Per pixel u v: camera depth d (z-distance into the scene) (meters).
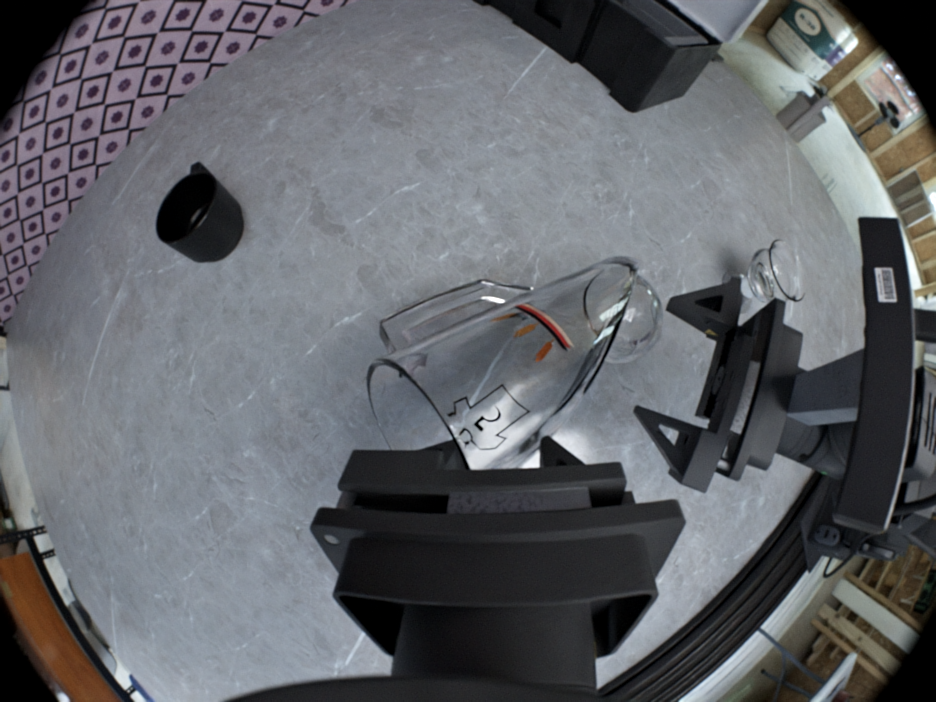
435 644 0.070
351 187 0.384
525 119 0.407
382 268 0.377
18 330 0.322
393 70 0.406
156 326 0.354
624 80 0.377
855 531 0.249
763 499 0.380
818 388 0.123
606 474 0.100
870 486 0.057
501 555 0.086
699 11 0.286
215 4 0.250
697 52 0.294
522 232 0.390
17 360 0.317
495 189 0.393
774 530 0.375
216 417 0.351
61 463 0.317
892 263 0.061
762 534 0.376
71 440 0.325
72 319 0.342
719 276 0.404
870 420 0.065
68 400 0.330
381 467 0.113
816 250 0.431
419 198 0.387
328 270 0.374
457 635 0.070
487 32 0.425
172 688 0.291
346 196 0.383
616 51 0.353
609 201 0.402
